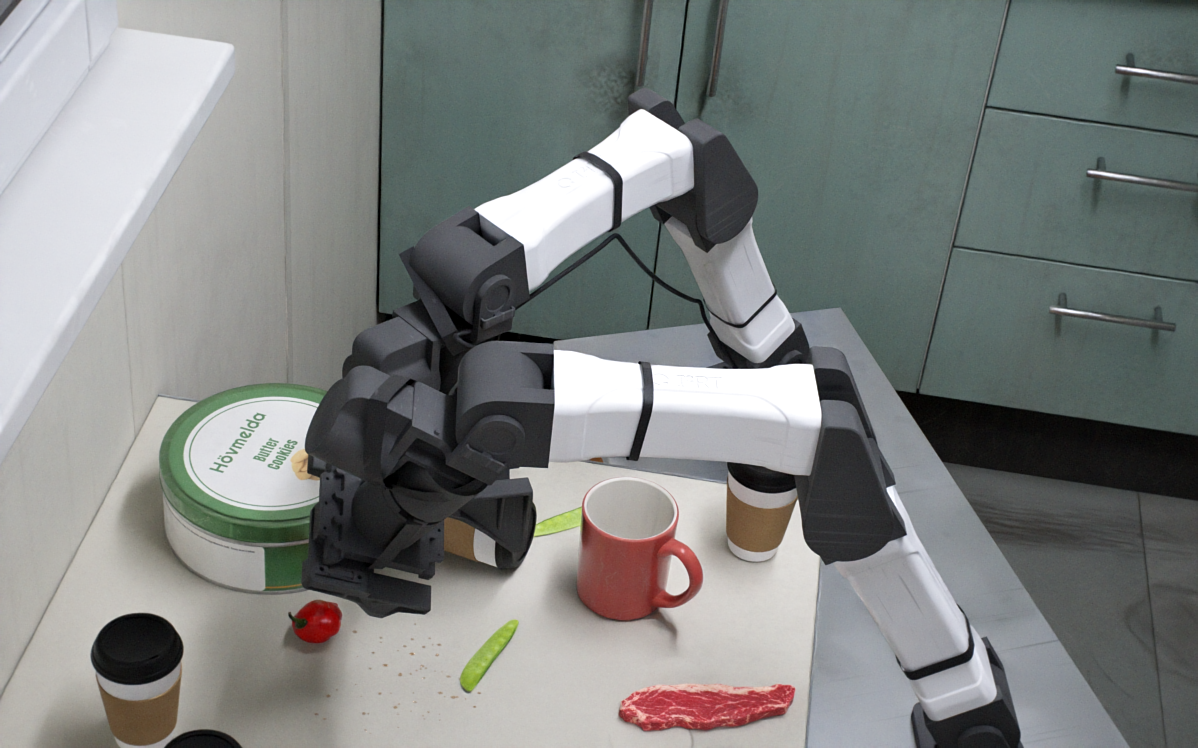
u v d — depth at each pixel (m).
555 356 1.357
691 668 1.625
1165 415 2.813
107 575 1.658
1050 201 2.632
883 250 2.716
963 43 2.513
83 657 1.583
